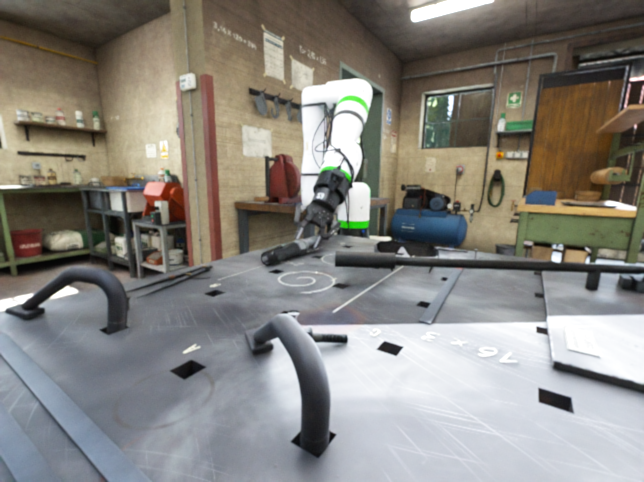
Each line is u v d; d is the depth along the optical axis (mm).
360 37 3312
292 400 284
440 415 268
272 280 617
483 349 374
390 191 4560
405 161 4570
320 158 1343
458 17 3150
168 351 361
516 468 219
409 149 4511
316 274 660
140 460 221
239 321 438
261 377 316
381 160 4156
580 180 2233
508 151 3863
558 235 1599
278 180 1998
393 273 674
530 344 387
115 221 4466
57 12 3159
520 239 1681
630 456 230
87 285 2974
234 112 2066
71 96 3879
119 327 406
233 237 2188
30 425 251
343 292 557
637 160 4308
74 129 3842
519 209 1660
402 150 4568
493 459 226
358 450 232
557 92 2224
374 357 354
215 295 563
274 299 520
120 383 304
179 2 1881
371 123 4083
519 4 2905
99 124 4065
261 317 452
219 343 379
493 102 3818
